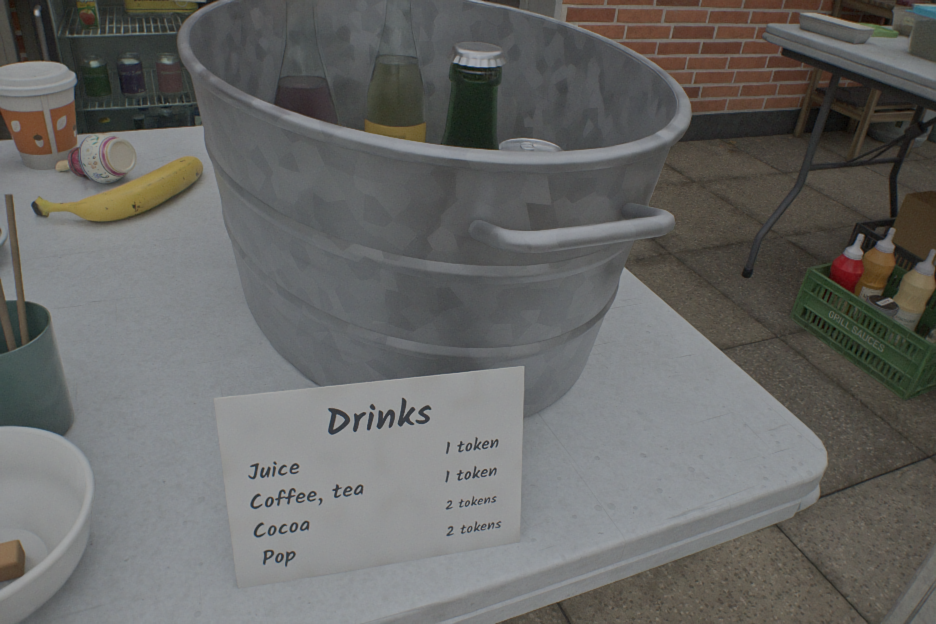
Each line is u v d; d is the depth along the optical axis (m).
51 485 0.367
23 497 0.367
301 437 0.336
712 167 3.059
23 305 0.410
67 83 0.723
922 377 1.724
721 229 2.524
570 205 0.354
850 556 1.321
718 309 2.053
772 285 2.202
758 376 1.789
